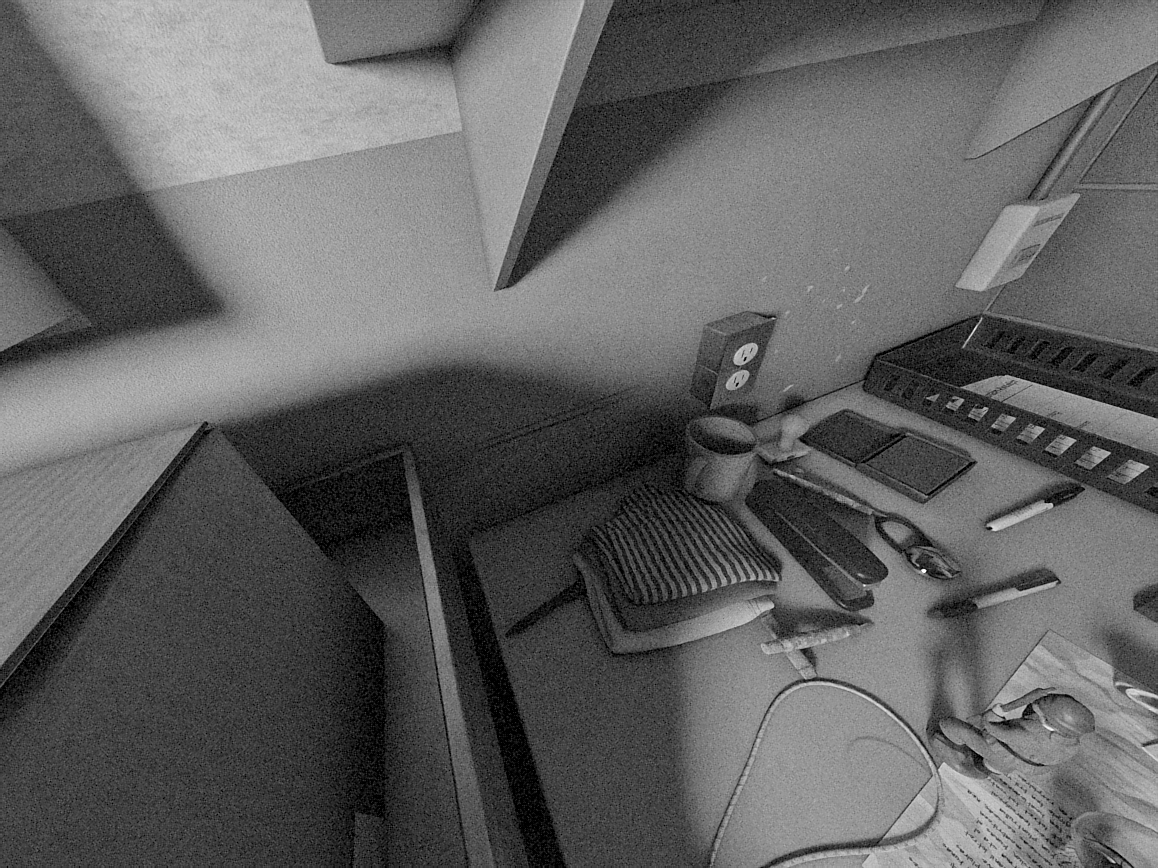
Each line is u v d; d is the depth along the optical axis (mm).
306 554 229
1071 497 403
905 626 342
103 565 118
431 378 353
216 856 117
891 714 295
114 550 122
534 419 429
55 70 185
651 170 311
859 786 270
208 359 280
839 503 443
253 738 145
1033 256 530
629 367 432
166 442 164
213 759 125
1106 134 484
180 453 156
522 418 421
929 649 326
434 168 260
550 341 375
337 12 150
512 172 194
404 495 407
